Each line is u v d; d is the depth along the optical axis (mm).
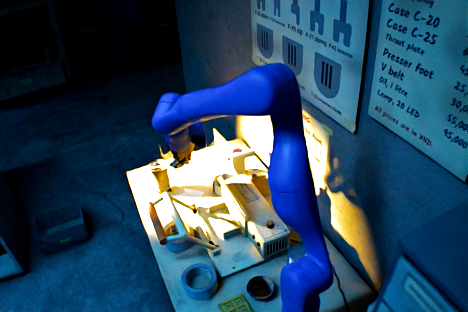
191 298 1070
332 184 1136
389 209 900
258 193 1294
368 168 940
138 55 5218
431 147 697
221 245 1220
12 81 4220
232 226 1289
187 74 2449
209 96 730
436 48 612
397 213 873
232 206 1281
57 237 2306
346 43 856
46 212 2460
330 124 1054
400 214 863
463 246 445
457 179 665
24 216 2556
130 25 4920
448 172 684
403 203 842
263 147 1582
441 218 491
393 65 732
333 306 1014
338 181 1098
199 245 1250
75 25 4595
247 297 1066
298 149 691
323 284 744
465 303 375
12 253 2049
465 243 448
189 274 1115
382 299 549
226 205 1356
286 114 699
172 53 5189
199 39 1983
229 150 1708
